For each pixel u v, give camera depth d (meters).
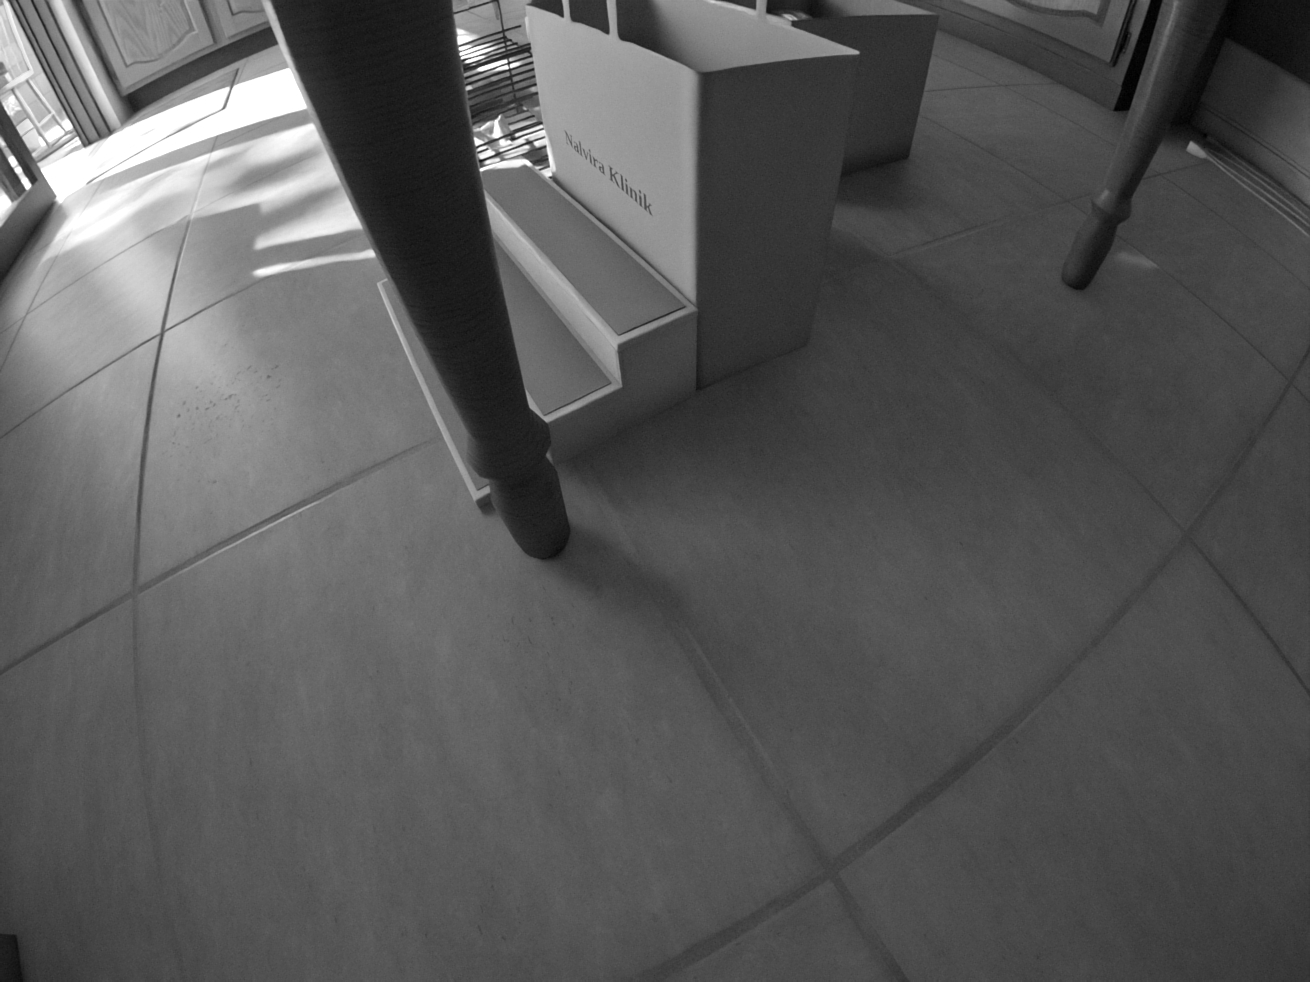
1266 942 0.220
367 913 0.294
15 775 0.312
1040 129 0.958
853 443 0.496
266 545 0.454
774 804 0.335
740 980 0.274
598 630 0.408
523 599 0.423
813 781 0.342
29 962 0.222
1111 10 0.940
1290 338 0.595
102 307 0.731
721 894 0.305
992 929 0.275
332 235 0.753
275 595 0.427
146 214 0.939
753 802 0.337
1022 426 0.502
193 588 0.430
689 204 0.387
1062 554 0.423
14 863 0.267
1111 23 0.961
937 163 0.822
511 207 0.556
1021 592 0.407
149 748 0.345
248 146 1.075
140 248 0.839
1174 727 0.331
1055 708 0.353
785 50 0.396
